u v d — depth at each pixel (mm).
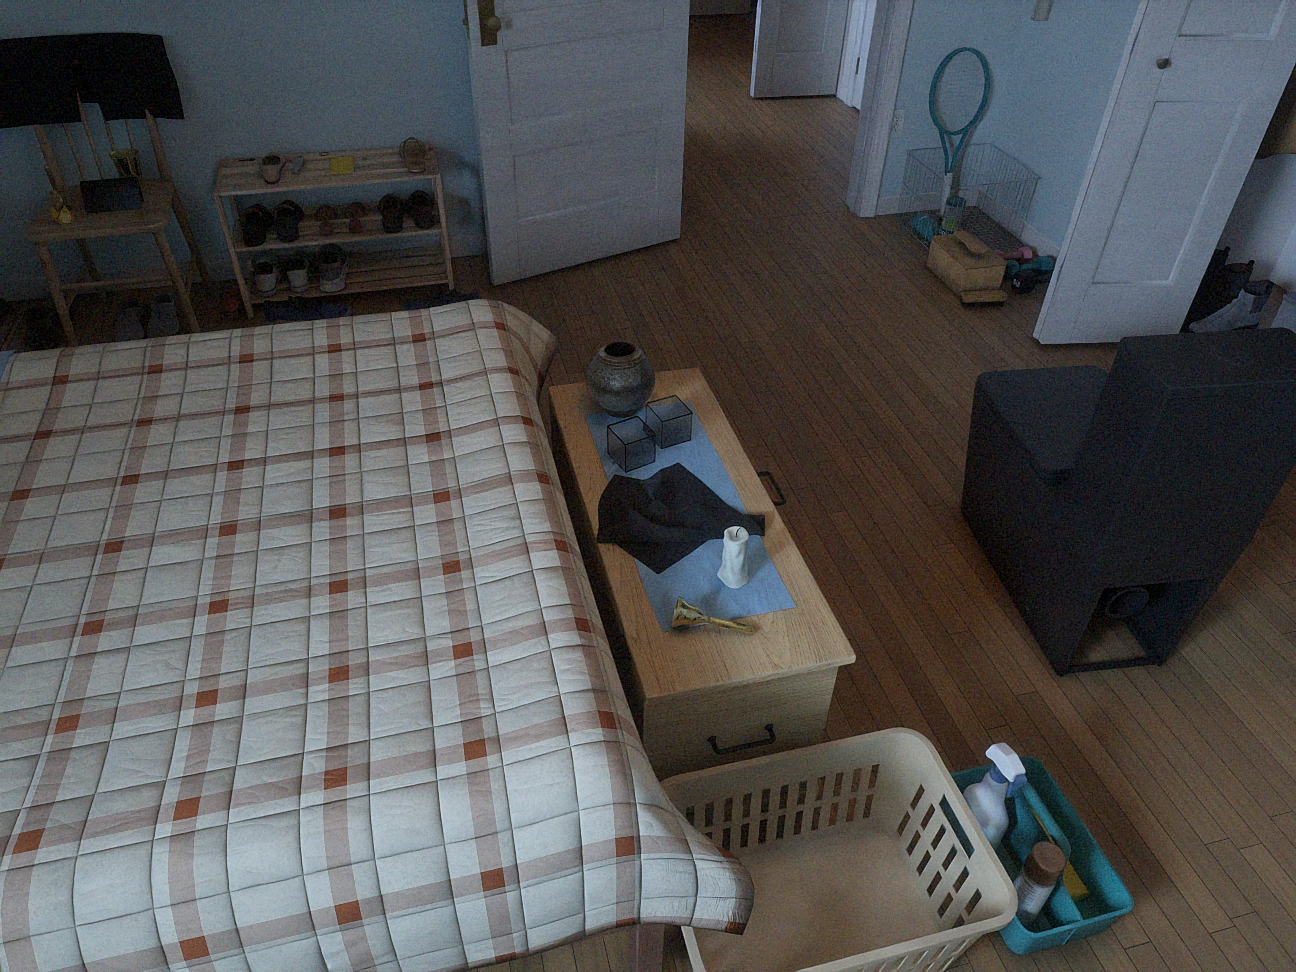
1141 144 2879
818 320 3445
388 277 3517
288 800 1256
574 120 3376
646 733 1649
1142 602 2132
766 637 1670
